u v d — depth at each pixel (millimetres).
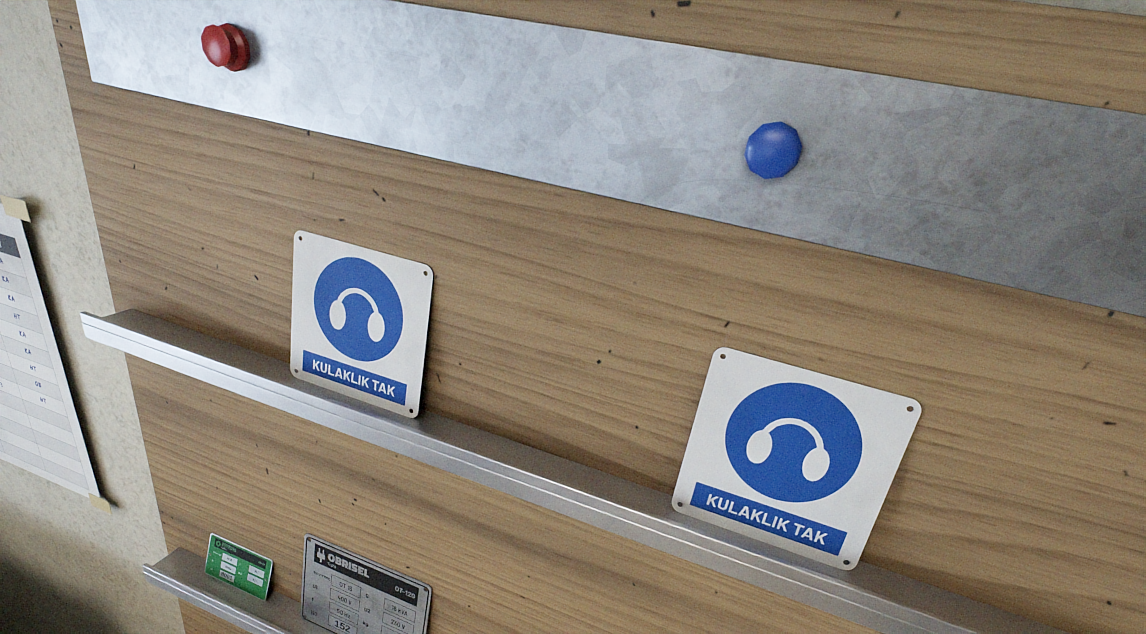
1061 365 239
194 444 463
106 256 414
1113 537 257
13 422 560
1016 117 213
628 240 281
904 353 258
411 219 318
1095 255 220
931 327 251
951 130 221
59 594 694
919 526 286
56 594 697
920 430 268
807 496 290
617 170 269
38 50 383
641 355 302
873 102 226
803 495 291
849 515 286
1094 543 261
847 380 271
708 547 291
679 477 310
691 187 260
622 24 247
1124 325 227
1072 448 250
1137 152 205
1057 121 209
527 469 316
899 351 259
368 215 326
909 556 293
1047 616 281
